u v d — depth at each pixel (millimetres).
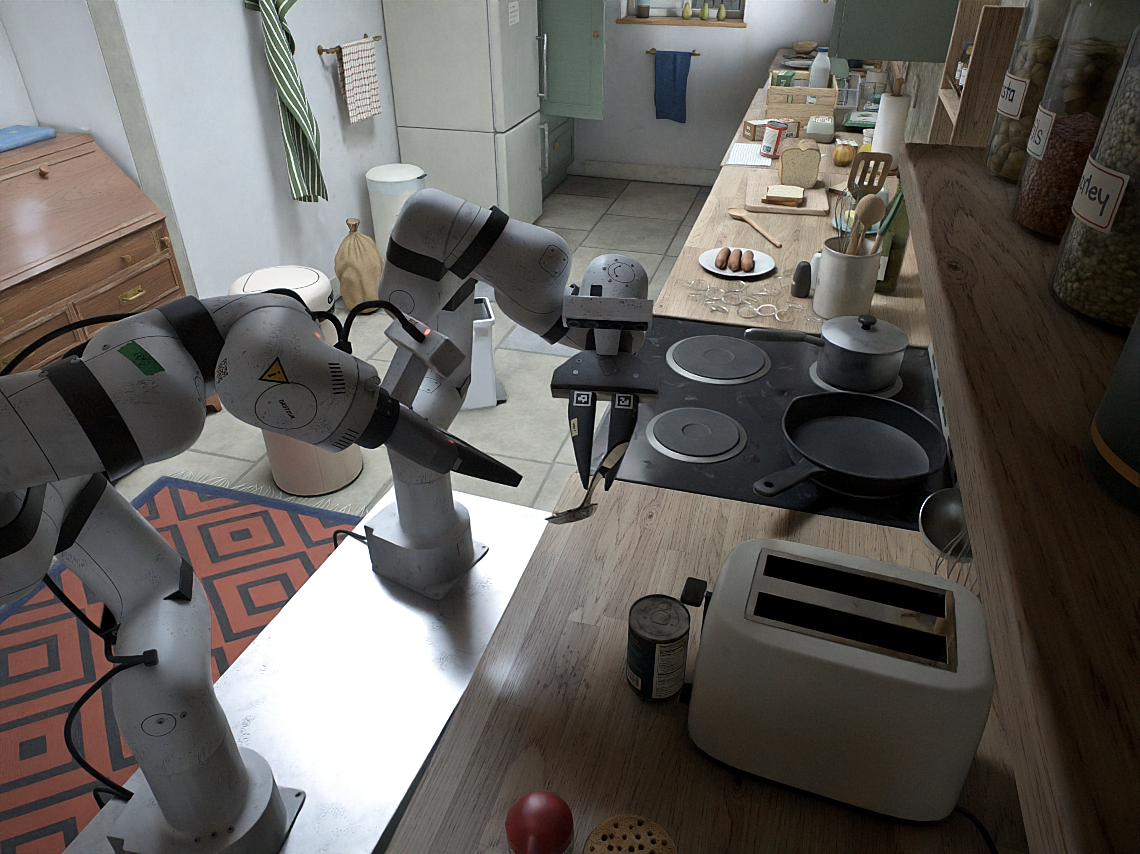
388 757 926
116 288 2566
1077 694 232
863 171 1643
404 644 1069
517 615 998
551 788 801
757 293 1836
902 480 1161
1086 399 373
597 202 5361
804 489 1223
